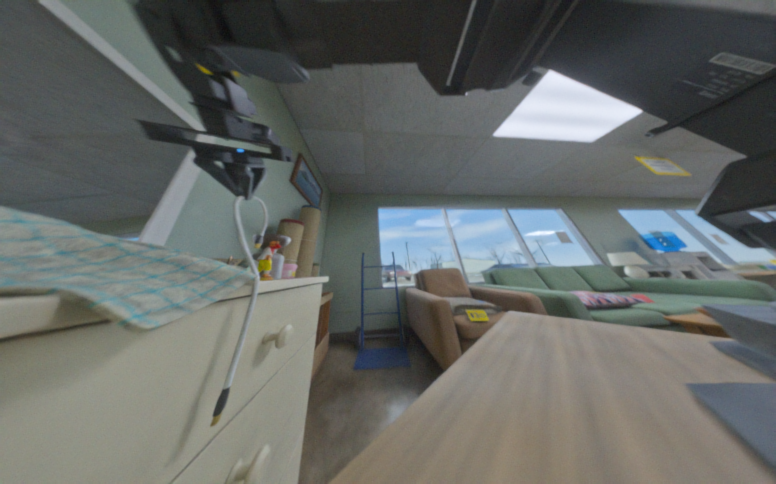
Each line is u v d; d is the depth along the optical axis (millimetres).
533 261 2004
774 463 58
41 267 92
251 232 734
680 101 93
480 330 835
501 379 118
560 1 120
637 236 2364
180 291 114
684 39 87
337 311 1522
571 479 61
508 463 67
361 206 2169
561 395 101
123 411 101
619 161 1807
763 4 729
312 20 128
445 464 67
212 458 155
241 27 132
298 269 915
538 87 1031
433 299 933
